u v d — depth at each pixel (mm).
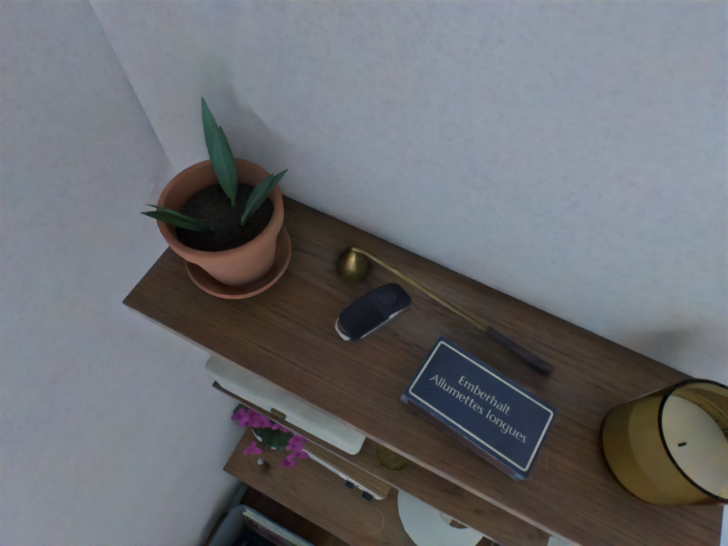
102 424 654
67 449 604
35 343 477
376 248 458
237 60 351
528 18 229
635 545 345
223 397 1065
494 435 355
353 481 1051
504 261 402
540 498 357
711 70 210
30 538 612
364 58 295
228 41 339
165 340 716
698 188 261
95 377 593
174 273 434
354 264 421
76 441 614
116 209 502
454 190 357
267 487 1150
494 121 288
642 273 336
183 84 409
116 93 438
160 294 423
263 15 304
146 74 422
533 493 358
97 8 378
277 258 440
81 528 724
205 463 1149
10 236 400
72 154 422
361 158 378
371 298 414
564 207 319
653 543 346
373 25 272
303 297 429
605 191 292
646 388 402
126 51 408
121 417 693
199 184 391
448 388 370
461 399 367
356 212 449
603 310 394
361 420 379
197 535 1364
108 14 377
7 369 458
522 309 433
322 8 279
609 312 392
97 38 396
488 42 248
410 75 289
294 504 1135
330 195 445
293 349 404
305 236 460
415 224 419
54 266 457
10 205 388
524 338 419
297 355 402
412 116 316
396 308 411
